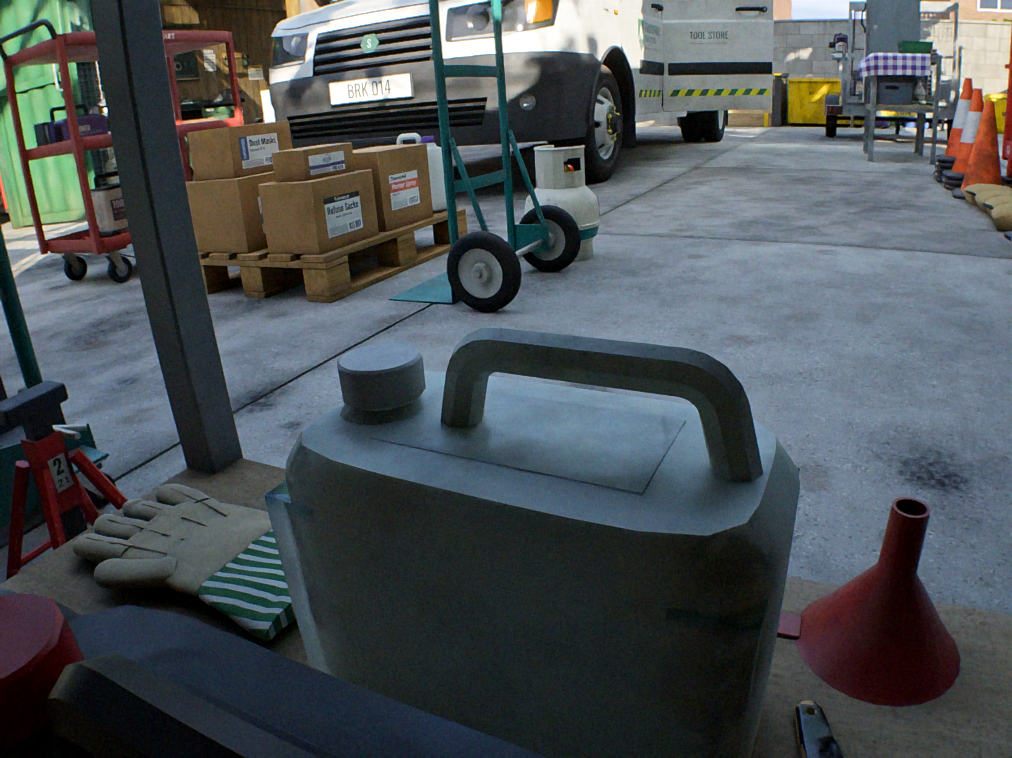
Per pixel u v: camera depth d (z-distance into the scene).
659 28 4.676
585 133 3.644
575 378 0.294
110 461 1.057
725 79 4.887
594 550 0.256
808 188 3.547
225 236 1.989
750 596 0.246
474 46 3.195
